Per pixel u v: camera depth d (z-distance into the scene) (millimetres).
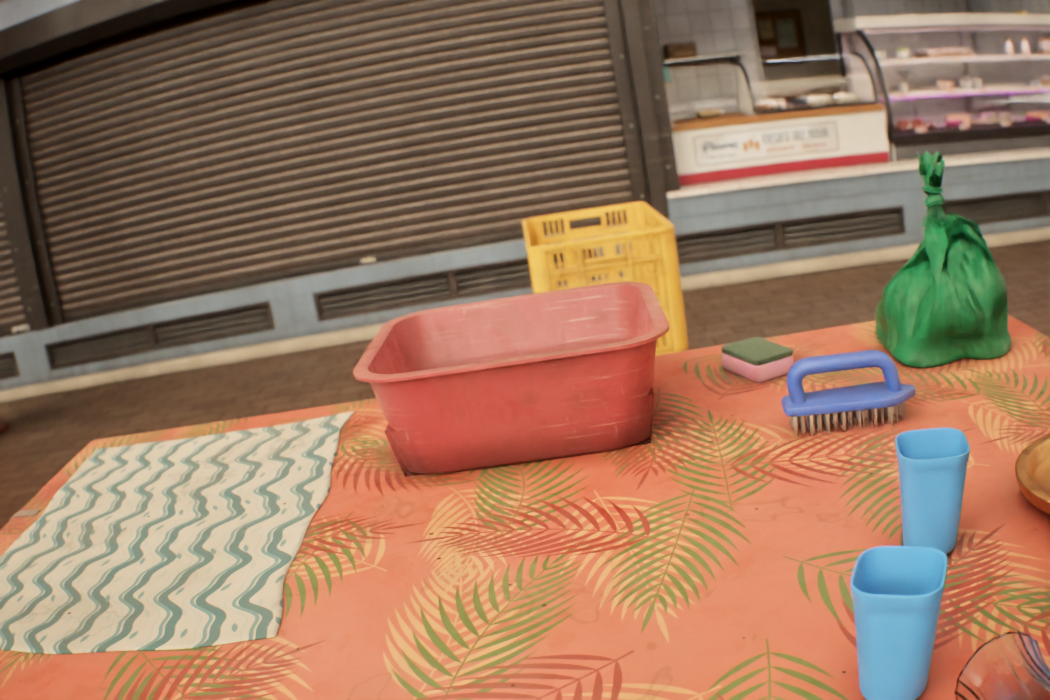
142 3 4916
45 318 5642
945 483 711
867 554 596
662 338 2878
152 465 1292
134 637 814
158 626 833
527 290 5645
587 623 757
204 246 5621
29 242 5498
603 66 5363
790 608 722
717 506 921
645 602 774
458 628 779
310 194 5549
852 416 1070
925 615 536
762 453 1023
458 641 759
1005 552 720
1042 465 813
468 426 1083
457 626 783
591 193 5572
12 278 5657
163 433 1436
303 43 5292
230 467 1239
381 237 5629
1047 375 1073
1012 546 726
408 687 702
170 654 782
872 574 599
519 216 5608
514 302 1323
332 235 5619
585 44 5325
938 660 608
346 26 5276
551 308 1321
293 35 5277
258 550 976
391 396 1072
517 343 1329
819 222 5582
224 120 5420
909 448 768
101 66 5279
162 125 5413
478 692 685
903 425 1021
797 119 5581
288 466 1212
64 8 4895
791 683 627
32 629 840
